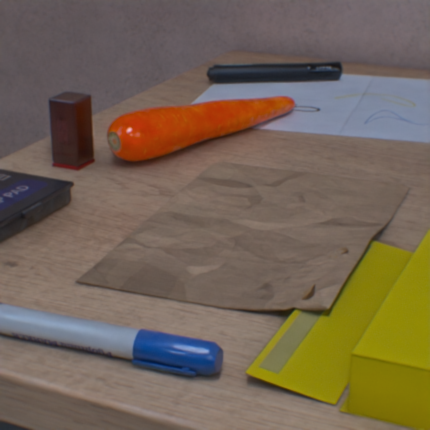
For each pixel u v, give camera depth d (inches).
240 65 39.52
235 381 19.05
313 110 36.17
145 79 48.10
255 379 19.12
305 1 43.28
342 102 37.16
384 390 17.55
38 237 25.46
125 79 48.59
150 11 46.73
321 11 43.12
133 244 24.88
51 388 18.93
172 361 19.13
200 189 28.50
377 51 42.64
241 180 29.25
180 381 19.05
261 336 20.68
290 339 20.06
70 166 30.21
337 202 27.61
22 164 30.69
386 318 18.73
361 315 21.31
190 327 21.04
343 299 21.84
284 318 21.41
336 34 43.17
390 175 29.79
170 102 37.20
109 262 23.89
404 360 17.30
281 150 31.97
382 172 30.03
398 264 23.72
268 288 22.49
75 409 18.82
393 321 18.62
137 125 29.76
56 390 18.89
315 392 18.51
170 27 46.55
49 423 19.25
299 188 28.63
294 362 19.33
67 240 25.28
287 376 18.87
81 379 19.12
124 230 25.88
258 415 17.99
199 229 25.83
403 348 17.69
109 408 18.43
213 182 29.06
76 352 20.07
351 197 27.97
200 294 22.36
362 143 32.64
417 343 17.85
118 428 18.51
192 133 31.32
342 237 24.80
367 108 36.41
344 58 43.38
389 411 17.65
